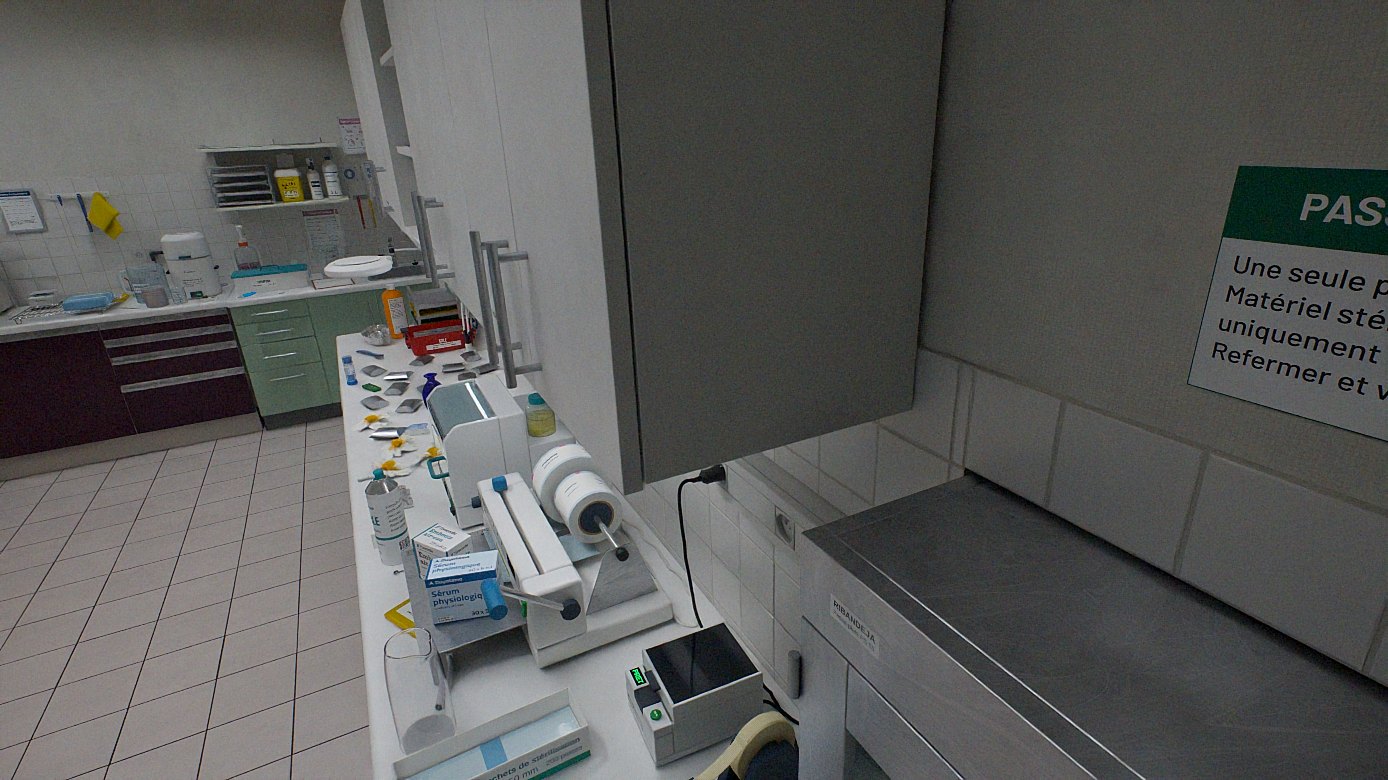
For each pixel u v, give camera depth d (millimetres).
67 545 3311
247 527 3386
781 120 561
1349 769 380
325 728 2239
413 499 1784
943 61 626
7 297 4047
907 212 651
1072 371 572
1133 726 408
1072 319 563
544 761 1005
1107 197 518
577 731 1019
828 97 575
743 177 561
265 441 4309
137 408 4096
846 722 600
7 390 3810
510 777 983
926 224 666
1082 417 564
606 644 1267
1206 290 472
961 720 465
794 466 980
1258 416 459
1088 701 426
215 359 4195
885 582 537
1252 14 422
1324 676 439
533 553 1275
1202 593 513
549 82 559
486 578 1210
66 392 3925
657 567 1474
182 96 4186
